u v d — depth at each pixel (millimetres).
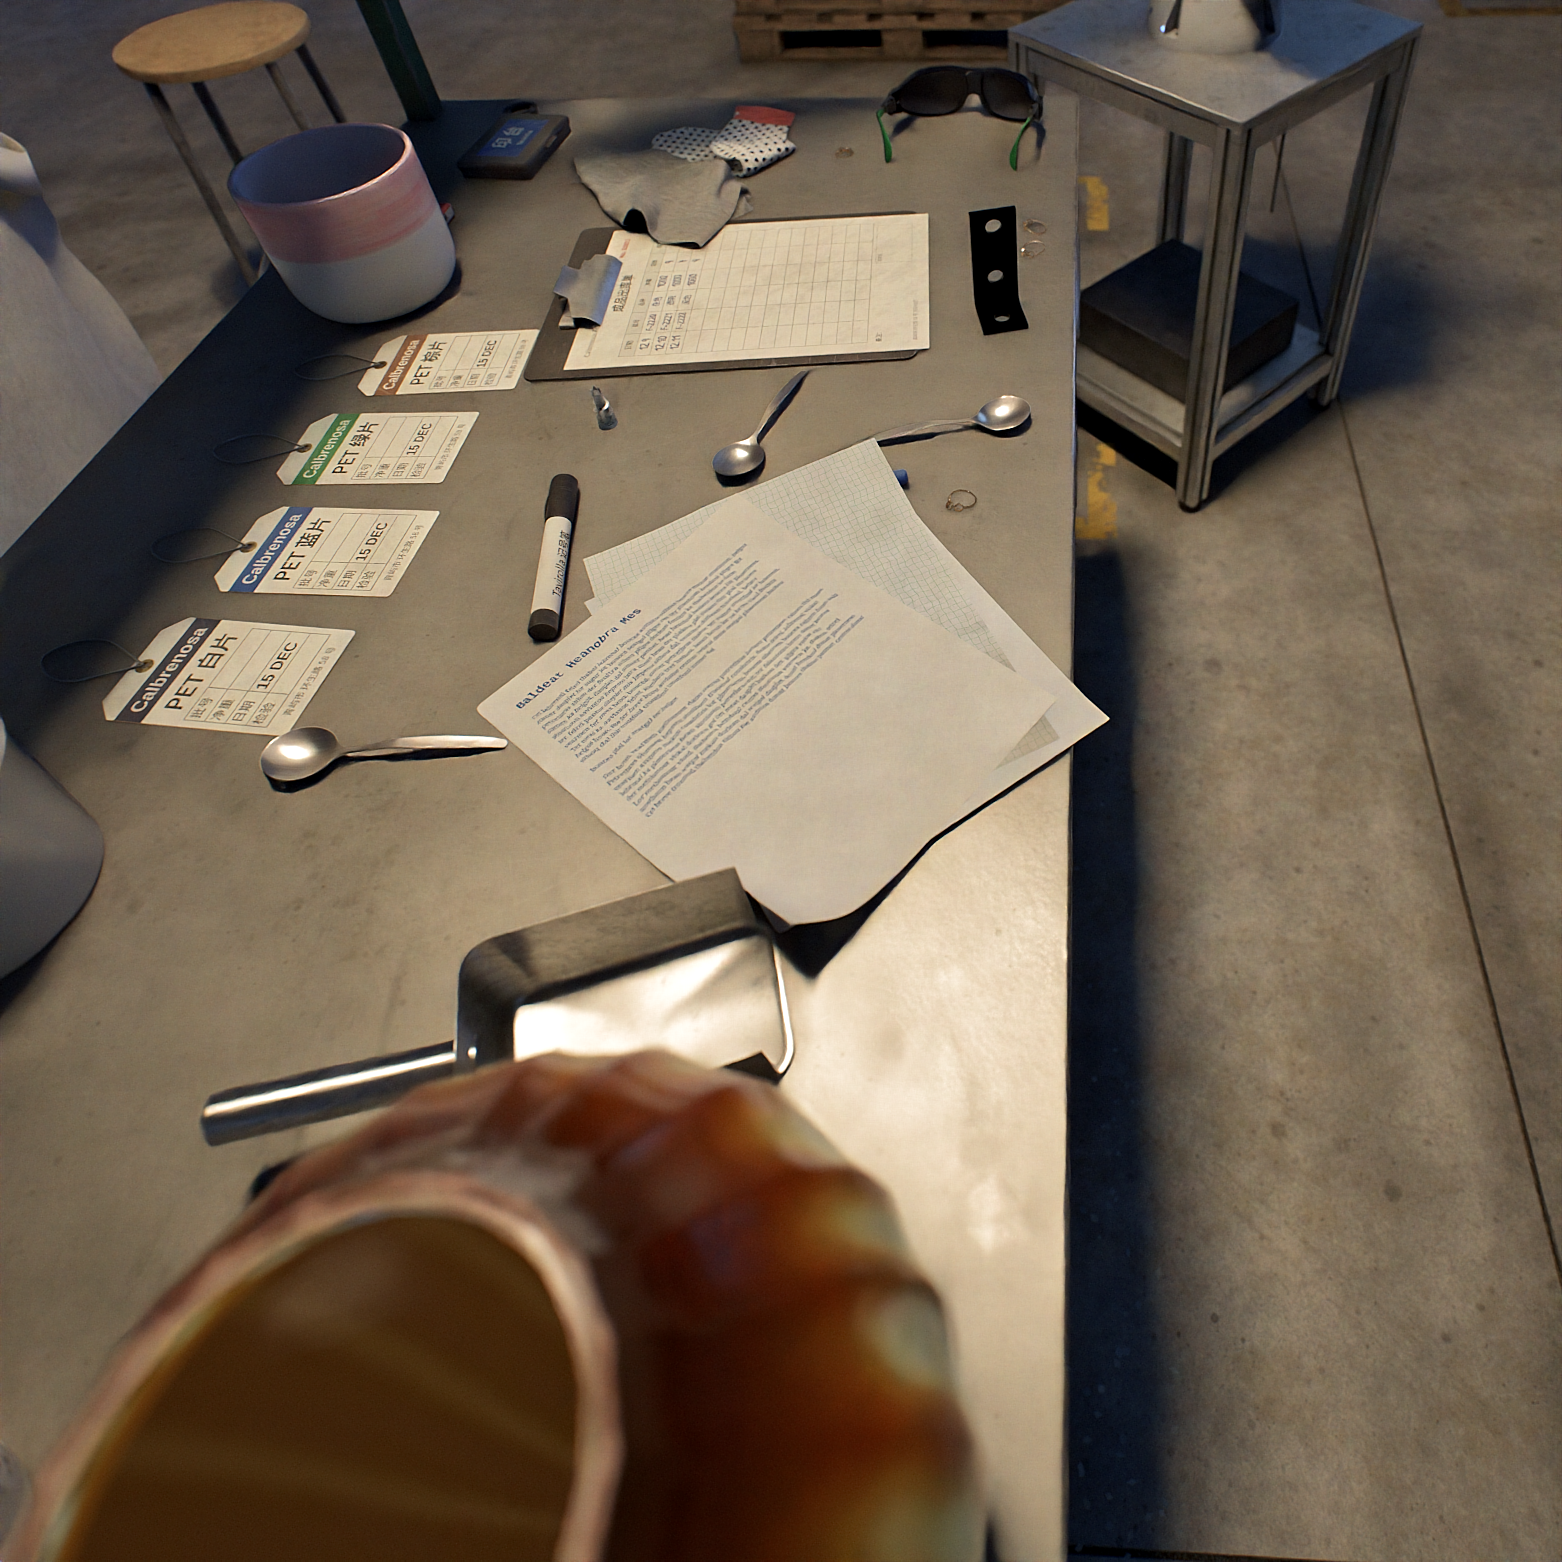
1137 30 1625
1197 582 1827
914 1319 248
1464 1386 1087
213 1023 536
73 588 741
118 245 2677
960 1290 452
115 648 703
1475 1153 1229
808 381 875
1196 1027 1331
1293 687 1674
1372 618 1763
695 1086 261
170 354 2356
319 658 692
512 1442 386
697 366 888
